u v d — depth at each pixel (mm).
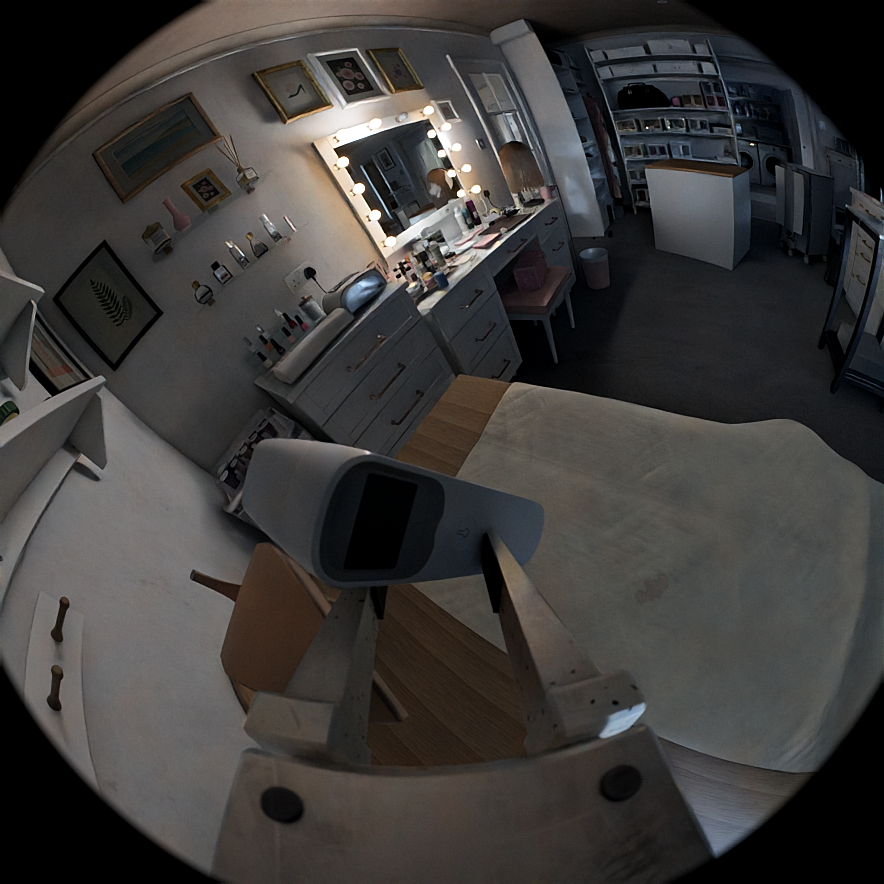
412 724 215
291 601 117
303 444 80
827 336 753
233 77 460
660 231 1869
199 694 201
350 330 903
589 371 1565
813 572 127
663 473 265
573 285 2152
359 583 76
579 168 2058
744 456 227
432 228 1521
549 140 1952
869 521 95
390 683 251
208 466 1029
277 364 976
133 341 681
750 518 194
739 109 1436
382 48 761
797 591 130
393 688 246
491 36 1094
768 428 234
